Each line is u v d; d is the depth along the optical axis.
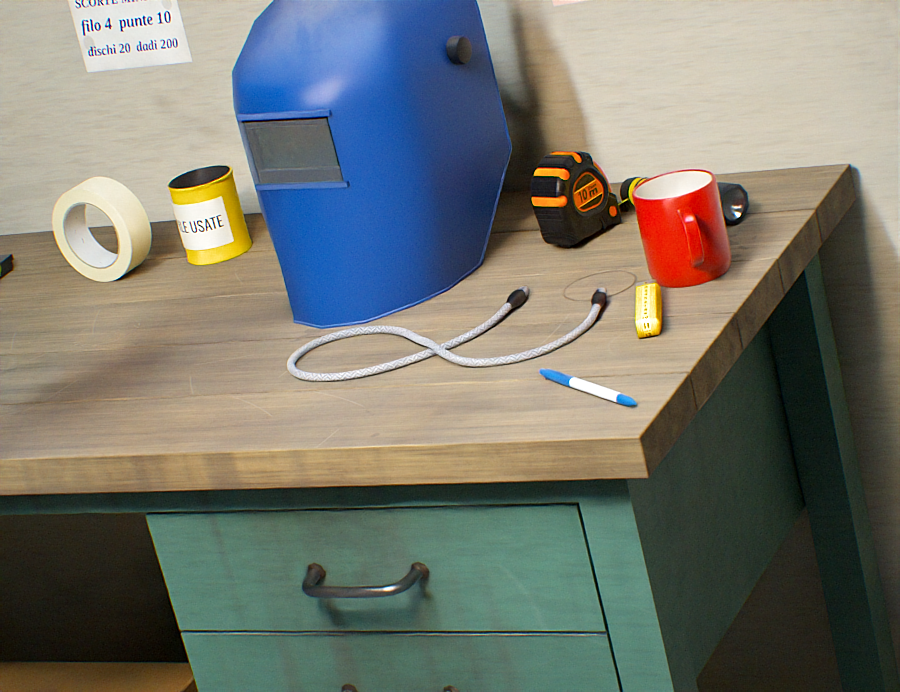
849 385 2.832
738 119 2.756
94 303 2.872
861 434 2.850
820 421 2.749
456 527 2.352
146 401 2.540
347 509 2.395
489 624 2.379
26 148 3.163
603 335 2.416
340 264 2.589
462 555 2.362
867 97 2.685
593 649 2.345
